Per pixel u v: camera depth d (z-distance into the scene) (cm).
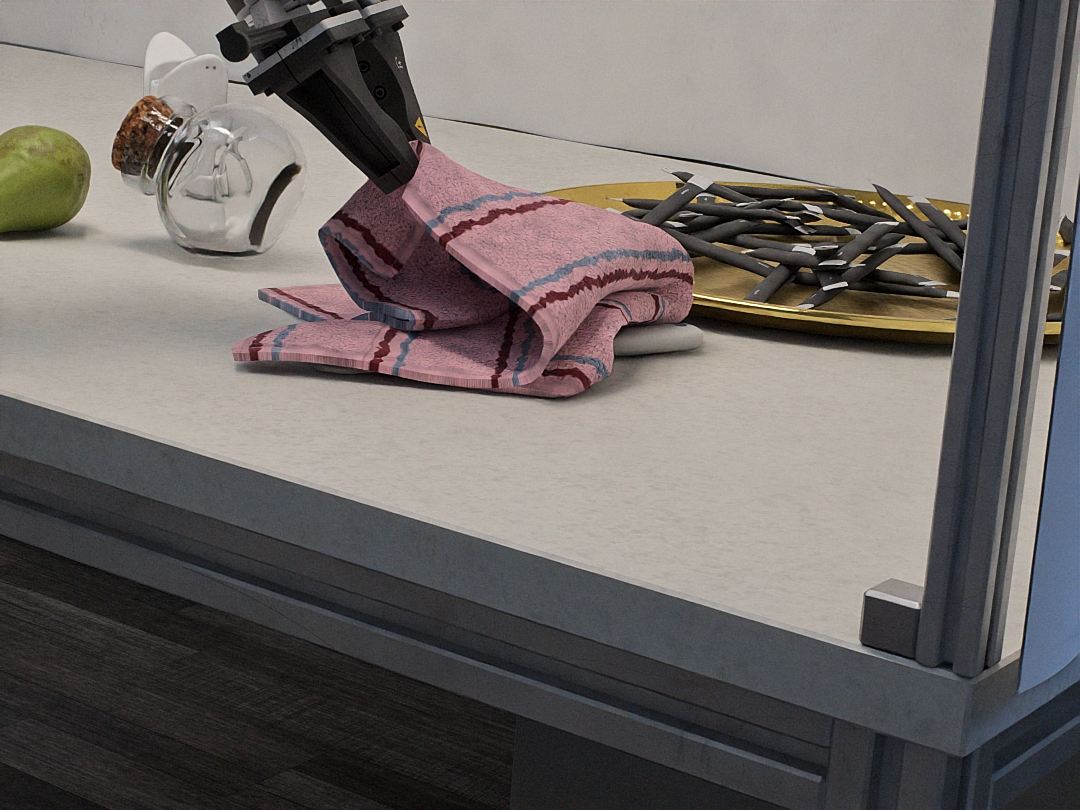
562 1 169.0
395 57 102.3
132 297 108.1
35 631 280.3
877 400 99.1
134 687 265.3
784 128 160.5
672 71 165.2
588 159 162.0
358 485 81.2
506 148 164.3
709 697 73.6
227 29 91.7
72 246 118.8
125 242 120.9
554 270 95.9
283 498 82.0
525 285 94.6
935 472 88.5
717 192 137.2
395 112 101.4
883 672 68.5
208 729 255.1
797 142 159.9
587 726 76.8
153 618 287.7
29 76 184.5
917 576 75.8
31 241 119.3
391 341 97.2
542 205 100.6
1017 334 64.1
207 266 116.3
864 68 155.2
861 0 154.5
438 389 95.4
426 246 102.3
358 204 100.4
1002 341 64.4
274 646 281.4
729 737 74.3
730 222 127.6
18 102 169.4
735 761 73.4
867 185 156.5
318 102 98.6
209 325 103.6
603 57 167.7
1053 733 76.7
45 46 203.9
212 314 105.8
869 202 144.8
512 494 81.5
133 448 86.2
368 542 79.9
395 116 101.3
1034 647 66.1
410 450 86.1
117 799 235.7
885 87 154.5
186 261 117.2
